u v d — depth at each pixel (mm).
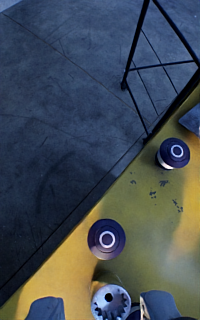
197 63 610
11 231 1043
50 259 194
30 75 1397
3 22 1582
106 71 1463
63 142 1243
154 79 1478
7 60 1432
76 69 1447
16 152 1195
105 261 198
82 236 205
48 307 64
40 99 1335
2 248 1009
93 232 169
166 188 230
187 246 209
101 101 1369
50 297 71
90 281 190
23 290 182
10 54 1454
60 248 199
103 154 1238
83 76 1430
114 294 165
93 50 1528
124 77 1264
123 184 227
